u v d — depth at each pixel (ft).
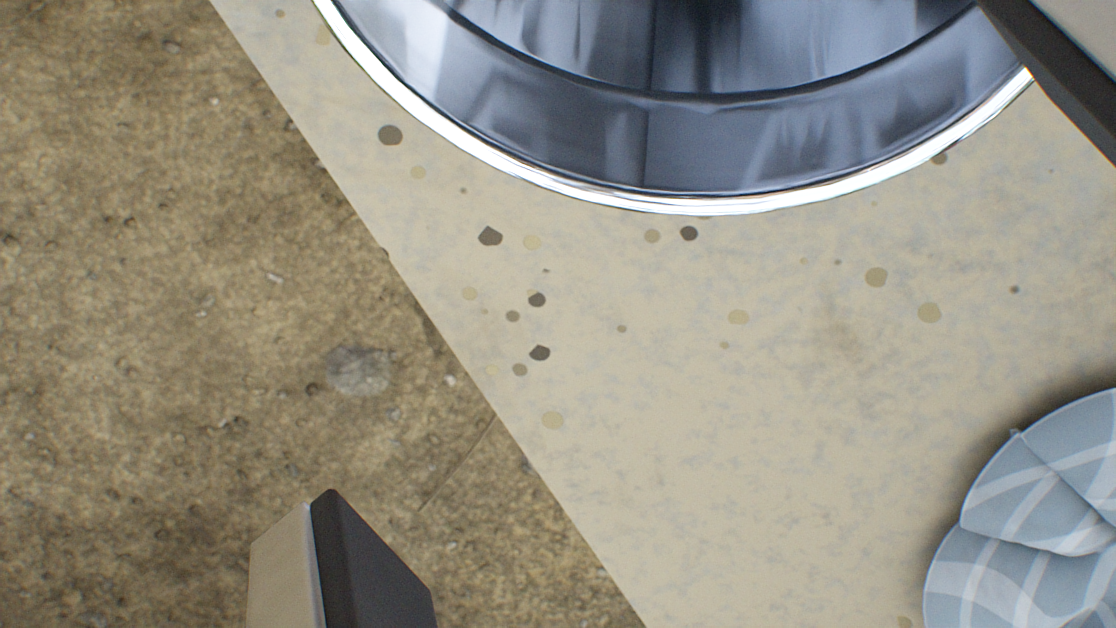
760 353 1.601
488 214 1.567
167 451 5.020
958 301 1.574
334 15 1.166
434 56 1.218
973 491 1.617
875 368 1.602
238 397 4.933
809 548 1.676
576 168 1.210
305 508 0.577
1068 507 1.588
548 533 5.046
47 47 4.584
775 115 1.251
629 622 5.147
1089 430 1.573
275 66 1.528
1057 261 1.555
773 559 1.684
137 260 4.795
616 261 1.576
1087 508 1.590
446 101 1.199
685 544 1.684
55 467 5.063
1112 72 0.478
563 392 1.630
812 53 1.286
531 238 1.573
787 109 1.253
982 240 1.551
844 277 1.570
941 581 1.645
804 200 1.199
